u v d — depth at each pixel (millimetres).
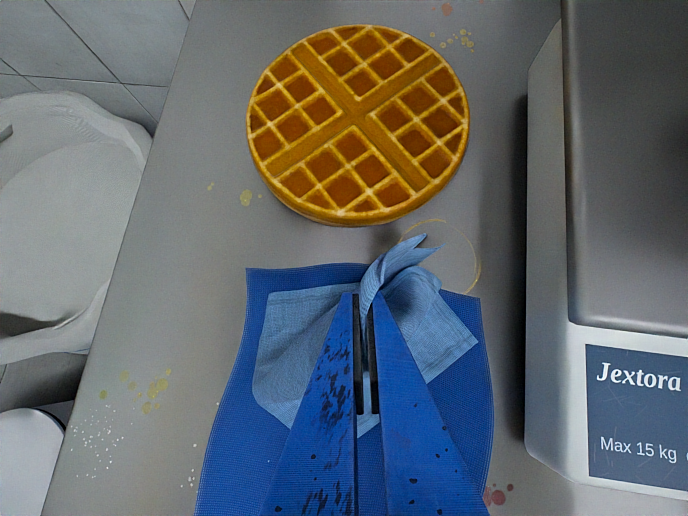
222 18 356
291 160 272
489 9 343
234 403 261
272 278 284
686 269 182
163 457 256
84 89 685
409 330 142
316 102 282
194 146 320
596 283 182
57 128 581
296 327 270
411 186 259
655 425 184
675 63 213
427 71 285
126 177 610
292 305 275
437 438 71
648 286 181
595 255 186
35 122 560
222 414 260
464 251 284
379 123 272
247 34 350
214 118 327
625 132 203
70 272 571
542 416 212
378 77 282
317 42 296
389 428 74
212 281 287
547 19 337
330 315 153
